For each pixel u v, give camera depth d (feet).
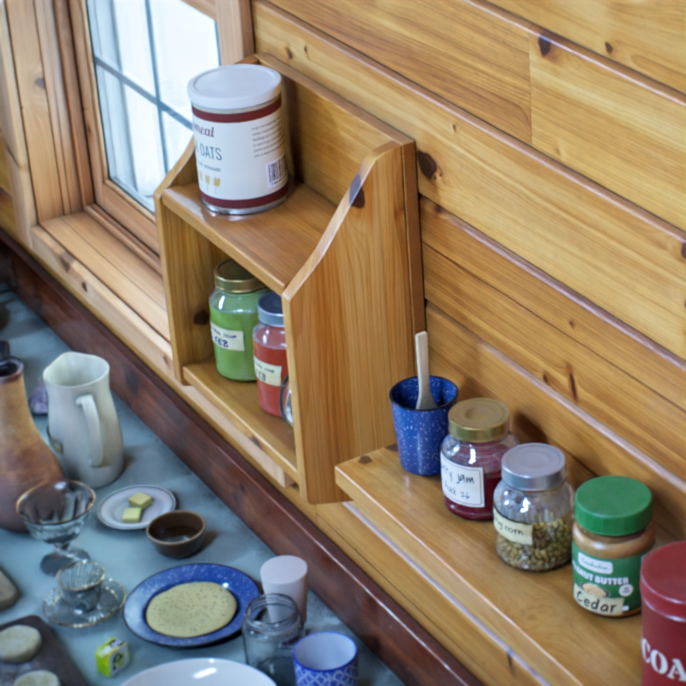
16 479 9.438
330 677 8.180
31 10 10.789
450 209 7.072
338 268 7.169
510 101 6.520
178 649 8.746
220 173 7.625
